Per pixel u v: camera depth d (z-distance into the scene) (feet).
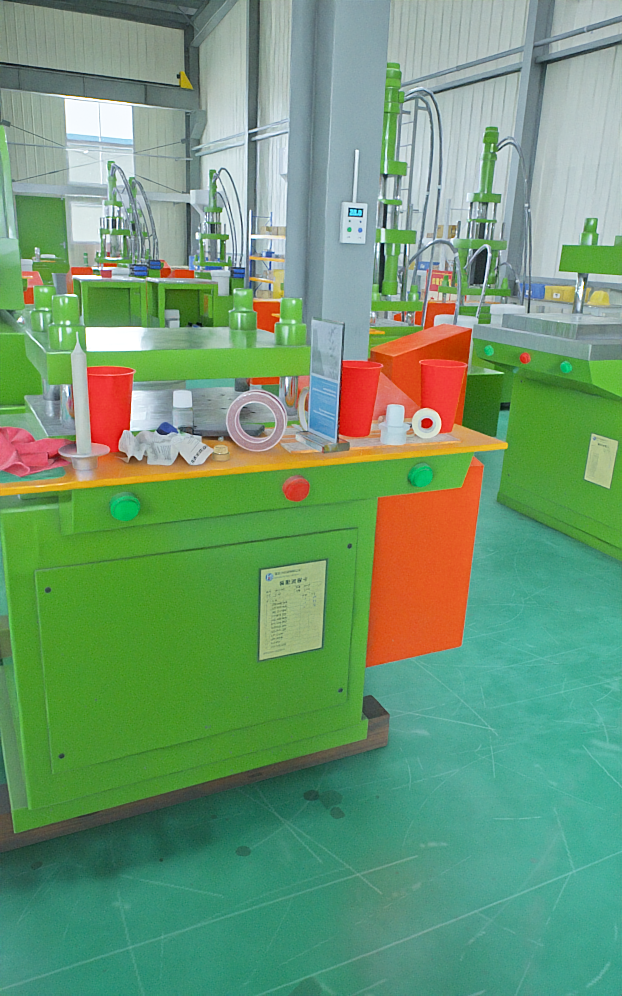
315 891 5.045
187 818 5.636
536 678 7.695
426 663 7.889
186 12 62.854
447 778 6.180
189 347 4.803
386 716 6.430
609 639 8.545
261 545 4.990
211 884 5.066
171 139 66.367
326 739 5.907
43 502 4.351
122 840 5.405
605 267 10.722
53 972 4.417
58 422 4.829
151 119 65.174
